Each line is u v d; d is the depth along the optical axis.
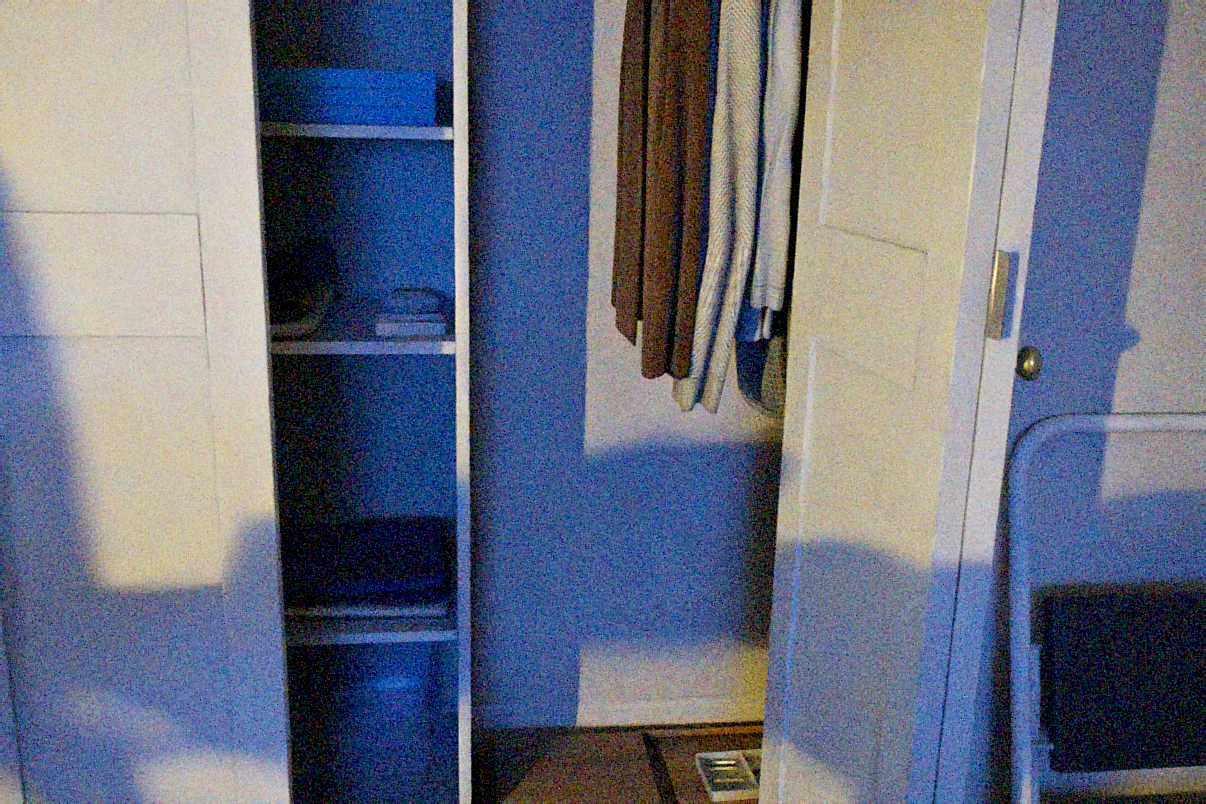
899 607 1.106
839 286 1.211
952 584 1.056
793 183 1.511
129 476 1.260
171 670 1.324
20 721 1.315
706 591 2.138
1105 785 1.488
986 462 1.028
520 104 1.869
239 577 1.299
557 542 2.073
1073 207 1.280
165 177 1.185
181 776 1.359
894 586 1.130
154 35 1.150
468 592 1.689
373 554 1.855
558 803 1.892
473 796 2.022
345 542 1.892
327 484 1.989
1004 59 0.937
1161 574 1.417
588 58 1.865
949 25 0.982
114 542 1.276
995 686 1.427
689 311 1.451
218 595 1.308
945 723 1.094
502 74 1.853
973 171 0.956
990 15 0.924
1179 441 1.373
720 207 1.404
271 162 1.841
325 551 1.856
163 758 1.350
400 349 1.587
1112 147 1.268
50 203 1.177
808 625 1.341
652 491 2.072
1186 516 1.401
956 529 1.042
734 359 2.029
